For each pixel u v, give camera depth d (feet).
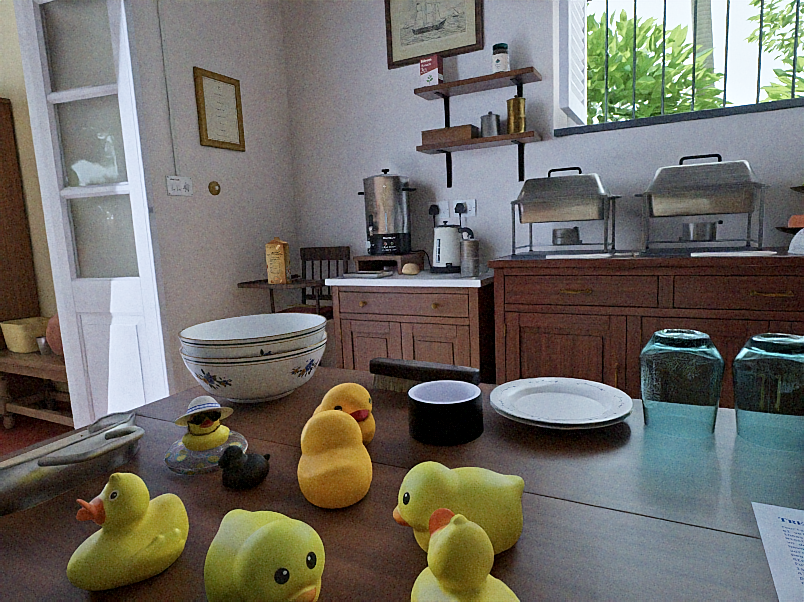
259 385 2.420
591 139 7.215
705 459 1.742
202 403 1.839
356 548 1.344
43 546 1.419
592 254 6.068
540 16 7.290
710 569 1.201
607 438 1.945
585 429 2.039
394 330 7.364
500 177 7.890
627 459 1.768
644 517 1.422
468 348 6.868
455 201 8.252
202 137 7.752
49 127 6.617
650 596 1.125
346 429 1.610
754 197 5.427
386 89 8.563
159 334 6.573
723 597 1.112
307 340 2.508
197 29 7.692
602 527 1.385
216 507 1.581
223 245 8.236
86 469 1.788
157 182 7.152
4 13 9.381
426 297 7.048
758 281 5.146
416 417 1.992
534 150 7.597
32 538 1.461
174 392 6.765
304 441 1.601
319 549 1.094
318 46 9.049
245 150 8.519
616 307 5.804
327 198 9.431
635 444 1.882
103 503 1.214
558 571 1.219
